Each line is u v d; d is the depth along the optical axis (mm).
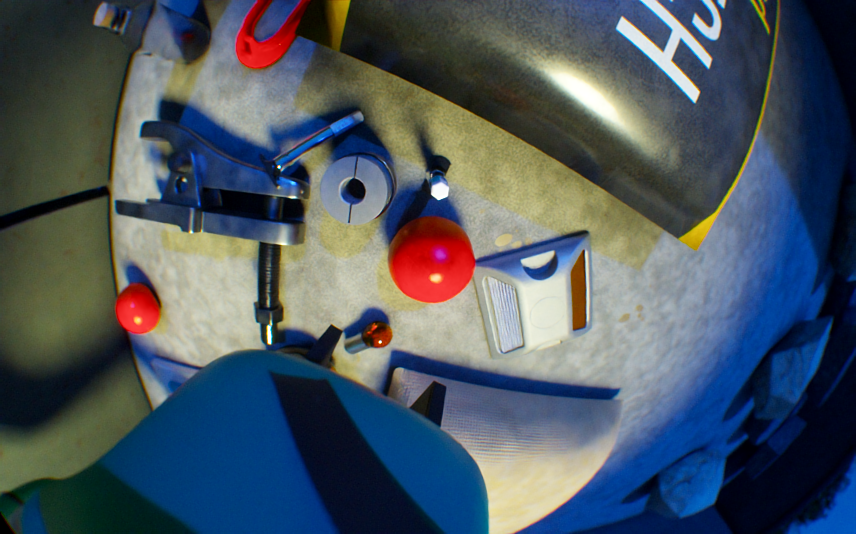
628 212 212
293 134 181
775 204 222
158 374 237
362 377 250
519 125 141
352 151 188
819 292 315
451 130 188
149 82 148
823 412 370
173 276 208
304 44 161
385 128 185
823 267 287
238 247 204
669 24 91
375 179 146
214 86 162
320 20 121
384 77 174
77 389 125
